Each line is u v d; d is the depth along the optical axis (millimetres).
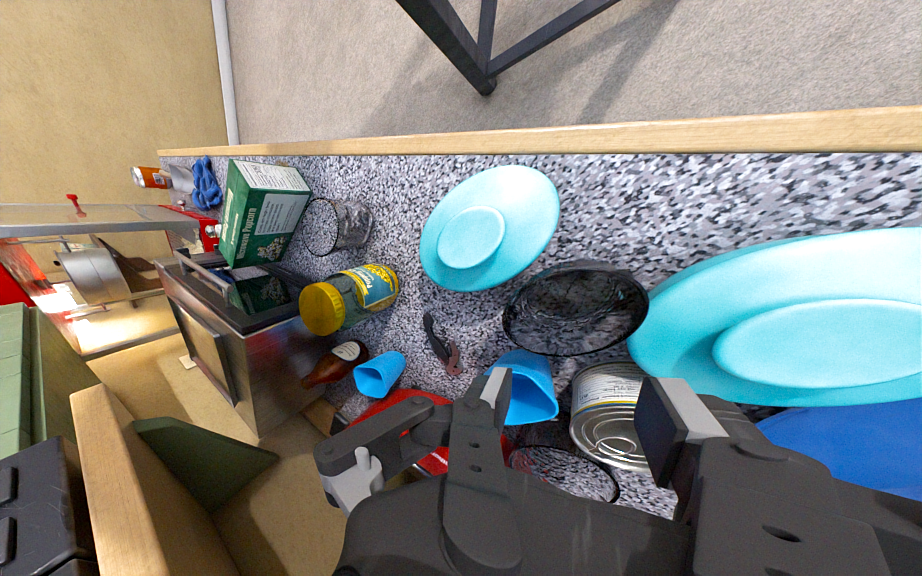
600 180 198
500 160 235
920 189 126
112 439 173
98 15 1068
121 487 148
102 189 1363
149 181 804
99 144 1267
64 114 1143
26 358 348
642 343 178
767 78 477
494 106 754
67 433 309
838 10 418
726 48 491
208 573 193
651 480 253
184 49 1298
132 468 158
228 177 362
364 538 52
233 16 1302
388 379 373
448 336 349
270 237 466
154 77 1277
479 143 240
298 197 407
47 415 286
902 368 110
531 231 195
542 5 621
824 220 145
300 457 574
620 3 549
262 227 427
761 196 155
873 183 133
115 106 1237
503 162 234
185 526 208
